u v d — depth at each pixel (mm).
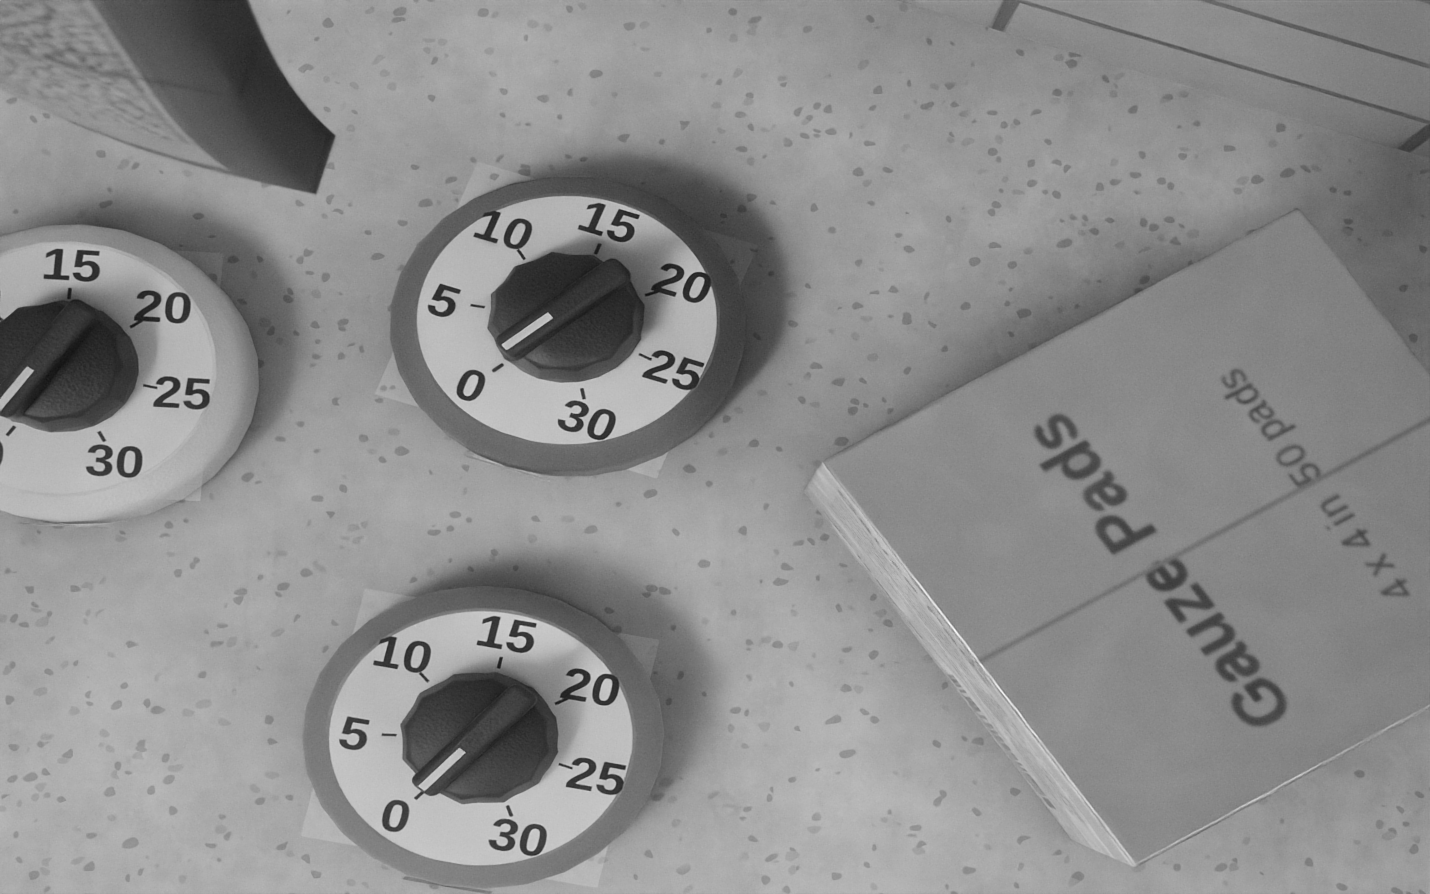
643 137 770
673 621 760
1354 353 667
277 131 426
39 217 767
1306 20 679
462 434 736
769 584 761
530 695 701
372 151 769
